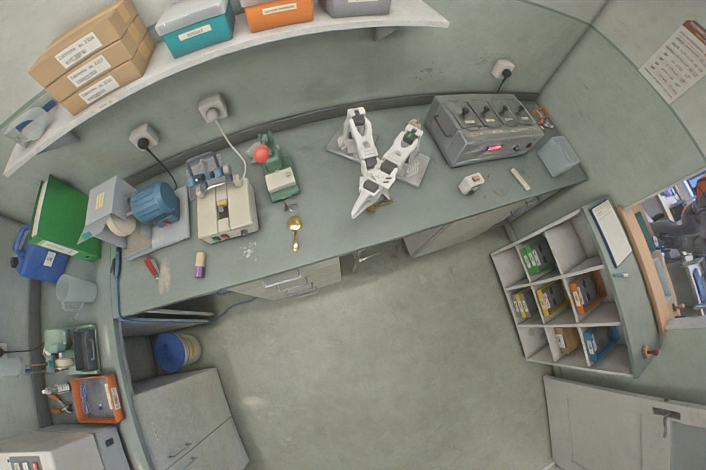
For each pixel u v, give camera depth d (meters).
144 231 0.708
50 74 0.222
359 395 1.430
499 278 1.692
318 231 0.813
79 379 0.560
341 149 0.889
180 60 0.374
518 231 1.691
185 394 0.947
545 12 0.563
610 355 0.854
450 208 0.860
